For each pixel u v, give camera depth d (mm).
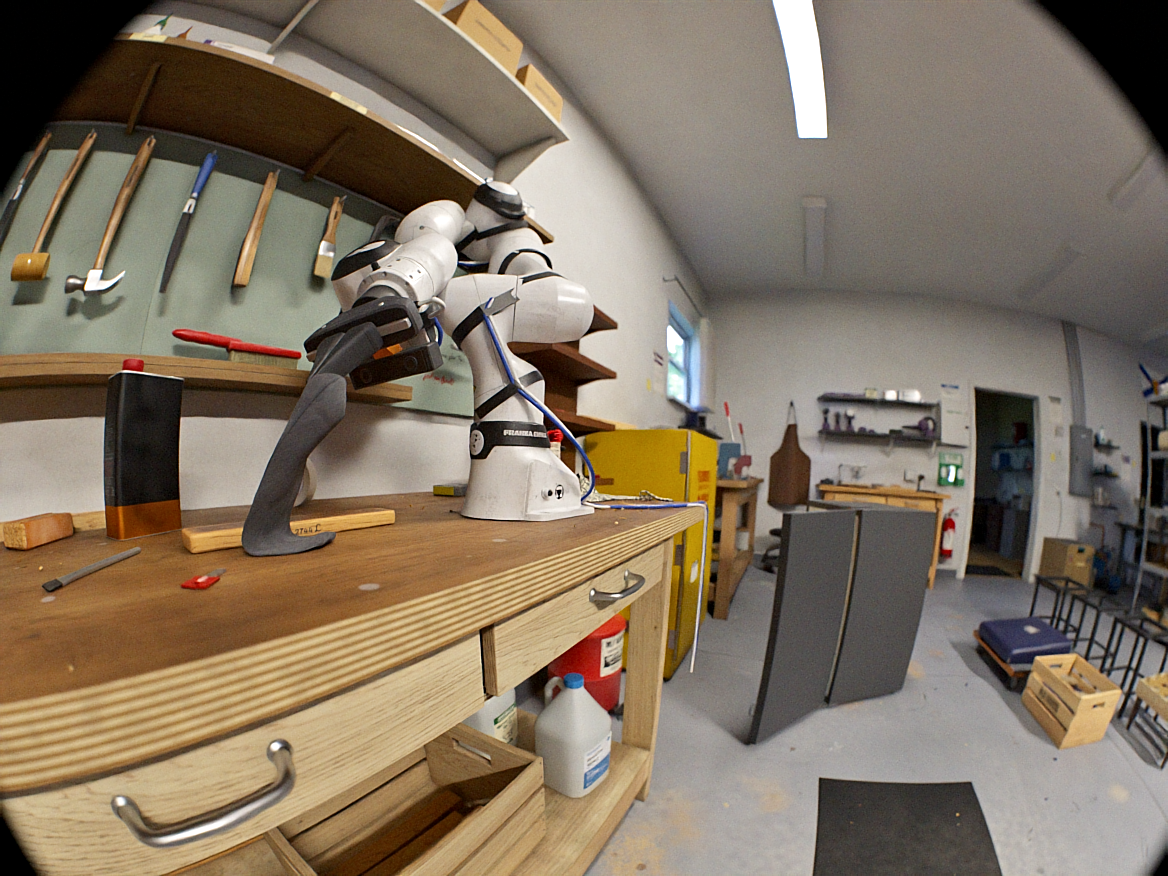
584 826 703
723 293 4115
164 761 106
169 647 110
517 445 583
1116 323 1469
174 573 199
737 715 1456
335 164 578
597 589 596
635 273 2309
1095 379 2019
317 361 324
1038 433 2606
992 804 612
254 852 408
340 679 179
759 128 1582
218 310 494
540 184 1364
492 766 681
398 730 277
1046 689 873
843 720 1318
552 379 1567
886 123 1186
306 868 296
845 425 3676
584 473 1906
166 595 160
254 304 561
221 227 439
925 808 730
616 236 2034
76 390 261
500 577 303
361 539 391
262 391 619
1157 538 1202
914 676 1547
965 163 1162
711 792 1028
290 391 660
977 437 5257
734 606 2805
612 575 642
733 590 2716
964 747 935
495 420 578
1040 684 929
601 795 806
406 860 511
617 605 670
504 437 575
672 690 1682
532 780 616
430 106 787
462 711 347
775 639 1178
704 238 3031
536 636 457
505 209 673
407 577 272
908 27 463
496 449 580
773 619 1190
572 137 1514
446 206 616
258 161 445
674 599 1708
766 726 1225
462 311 553
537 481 601
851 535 1341
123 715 70
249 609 173
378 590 238
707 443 1917
